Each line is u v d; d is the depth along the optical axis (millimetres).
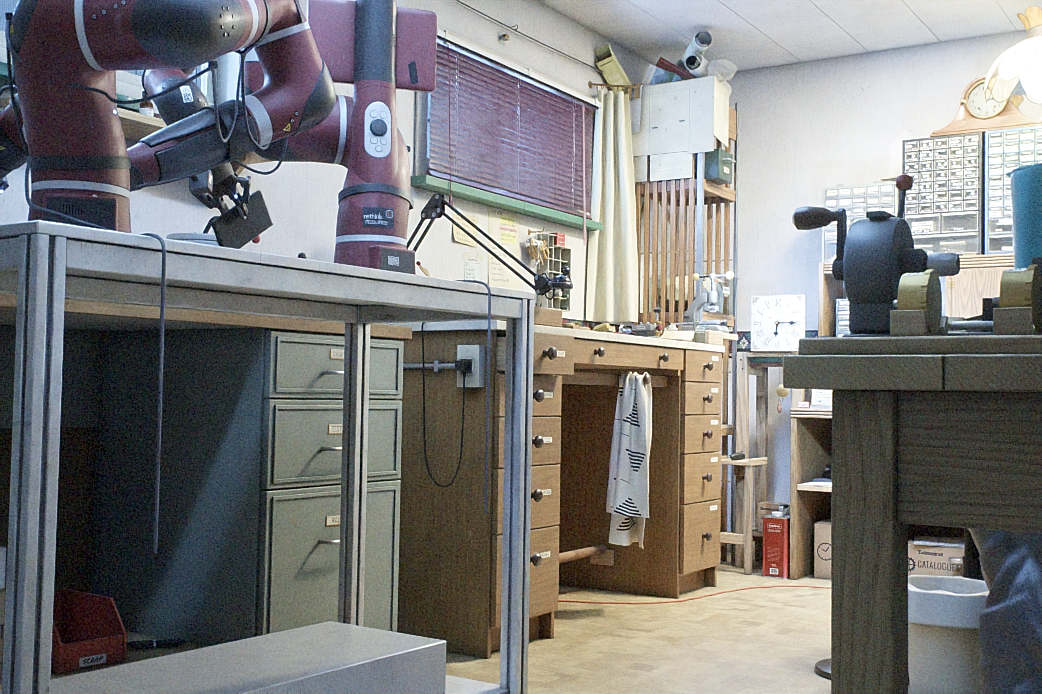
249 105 2001
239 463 2589
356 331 2531
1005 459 940
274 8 1899
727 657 3267
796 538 4704
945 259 1067
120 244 1542
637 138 5066
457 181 4081
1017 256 1197
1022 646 2272
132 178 1878
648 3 4653
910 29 4933
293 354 2623
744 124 5569
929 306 986
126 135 2940
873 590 979
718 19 4835
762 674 3074
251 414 2577
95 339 2844
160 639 2669
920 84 5140
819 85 5382
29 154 1727
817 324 5335
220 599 2601
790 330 4898
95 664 2391
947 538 4798
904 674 998
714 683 2966
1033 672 2255
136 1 1612
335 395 2739
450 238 4136
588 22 4901
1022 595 2279
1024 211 1185
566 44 4828
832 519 1001
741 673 3080
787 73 5467
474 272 4256
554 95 4658
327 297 1869
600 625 3687
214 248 1665
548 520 3428
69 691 1808
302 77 2042
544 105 4600
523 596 2280
